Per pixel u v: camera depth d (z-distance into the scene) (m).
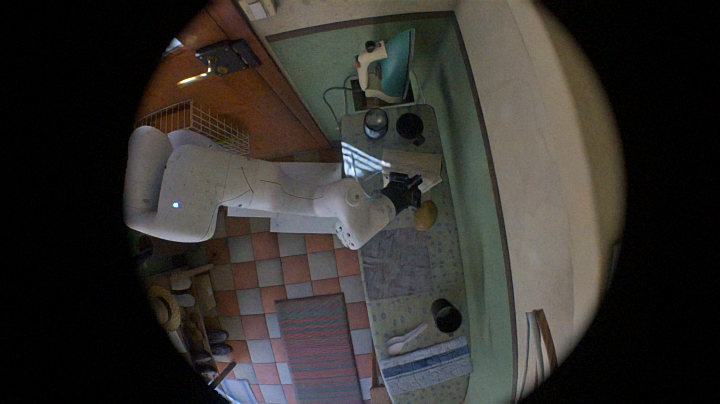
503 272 0.527
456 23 0.539
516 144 0.414
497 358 0.589
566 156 0.100
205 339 1.289
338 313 1.527
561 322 0.333
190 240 0.283
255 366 1.498
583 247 0.095
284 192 0.417
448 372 0.670
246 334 1.515
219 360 1.495
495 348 0.600
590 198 0.089
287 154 1.600
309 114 1.022
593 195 0.088
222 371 1.349
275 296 1.537
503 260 0.522
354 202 0.422
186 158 0.273
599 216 0.087
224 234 1.562
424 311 0.686
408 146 0.720
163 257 1.350
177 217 0.264
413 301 0.688
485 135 0.521
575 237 0.100
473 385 0.807
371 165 0.715
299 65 0.675
